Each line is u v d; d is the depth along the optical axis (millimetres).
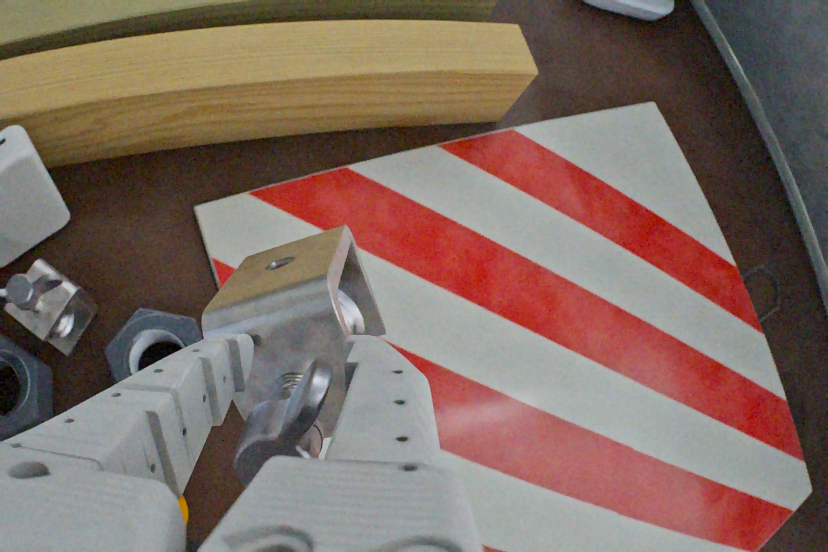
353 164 386
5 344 256
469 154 415
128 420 71
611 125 471
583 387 383
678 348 418
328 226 366
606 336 401
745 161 527
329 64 326
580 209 430
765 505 400
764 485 405
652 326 417
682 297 435
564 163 440
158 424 75
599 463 368
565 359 385
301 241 154
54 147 305
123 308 315
